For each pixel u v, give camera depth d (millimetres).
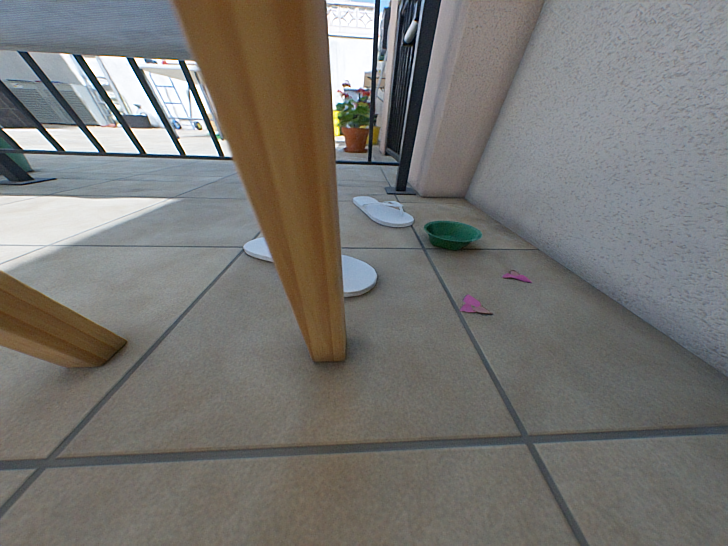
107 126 4204
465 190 728
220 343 226
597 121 336
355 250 407
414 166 828
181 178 844
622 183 303
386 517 130
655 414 184
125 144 1783
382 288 314
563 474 149
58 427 161
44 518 124
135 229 447
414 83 561
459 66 498
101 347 200
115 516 126
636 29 290
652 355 234
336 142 2972
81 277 309
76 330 182
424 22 484
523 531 127
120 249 378
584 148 354
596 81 338
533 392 195
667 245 259
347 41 3984
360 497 136
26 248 369
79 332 184
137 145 649
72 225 452
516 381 204
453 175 688
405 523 128
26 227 436
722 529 130
